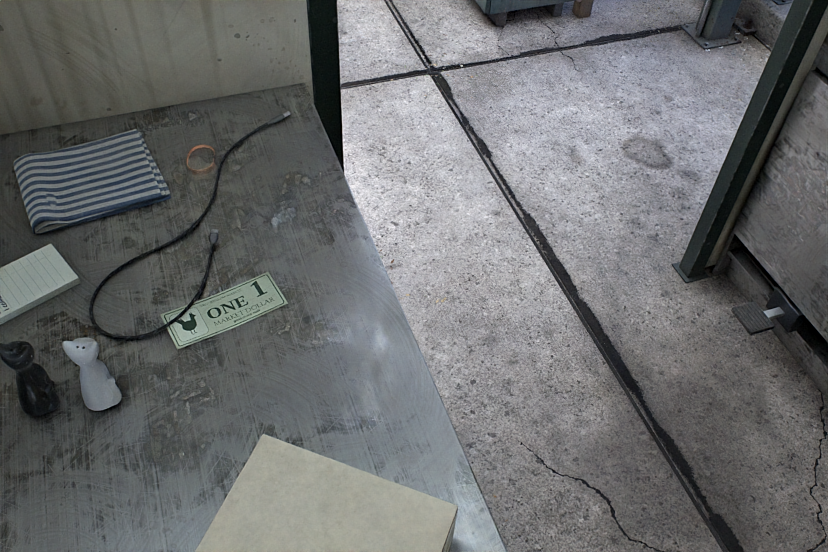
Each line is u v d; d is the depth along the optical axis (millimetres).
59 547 836
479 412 2031
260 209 1187
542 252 2423
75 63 1240
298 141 1296
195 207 1185
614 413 2041
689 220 2530
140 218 1166
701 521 1852
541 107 2906
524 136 2790
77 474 892
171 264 1108
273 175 1239
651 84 3025
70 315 1042
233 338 1026
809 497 1901
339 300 1074
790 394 2097
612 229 2492
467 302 2274
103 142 1270
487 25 3271
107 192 1192
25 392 910
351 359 1009
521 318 2241
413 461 916
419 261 2375
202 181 1224
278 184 1225
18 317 1037
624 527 1836
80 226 1151
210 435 931
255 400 964
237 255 1123
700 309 2284
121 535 847
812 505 1887
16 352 873
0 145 1266
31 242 1127
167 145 1279
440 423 951
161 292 1073
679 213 2550
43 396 922
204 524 858
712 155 2752
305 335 1033
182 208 1183
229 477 896
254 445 924
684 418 2037
